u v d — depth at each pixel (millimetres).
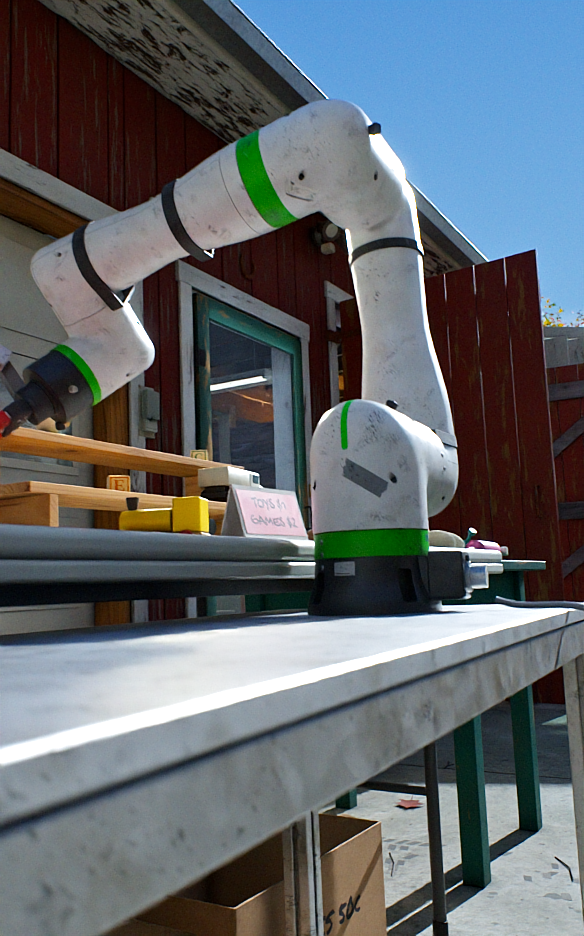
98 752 218
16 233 3191
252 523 1041
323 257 5087
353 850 1409
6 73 3008
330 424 951
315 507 967
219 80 3726
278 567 994
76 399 1209
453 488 1124
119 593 826
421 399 1115
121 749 226
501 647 605
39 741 203
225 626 763
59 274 1187
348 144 1004
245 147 1050
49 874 201
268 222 1086
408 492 935
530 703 2239
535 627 711
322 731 339
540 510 4249
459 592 914
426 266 6029
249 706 287
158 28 3366
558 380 6873
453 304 4637
